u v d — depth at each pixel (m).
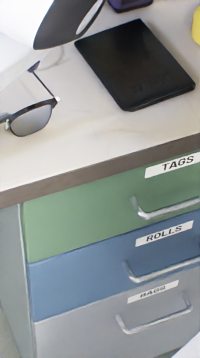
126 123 0.821
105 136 0.807
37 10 0.452
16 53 0.610
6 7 0.457
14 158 0.782
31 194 0.777
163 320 1.138
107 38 0.898
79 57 0.890
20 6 0.453
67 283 0.994
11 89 0.851
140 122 0.823
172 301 1.188
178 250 1.051
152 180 0.877
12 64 0.607
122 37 0.898
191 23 0.941
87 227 0.901
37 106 0.771
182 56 0.898
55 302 1.024
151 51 0.882
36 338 1.093
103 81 0.855
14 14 0.459
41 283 0.965
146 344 1.294
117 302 1.106
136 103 0.831
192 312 1.262
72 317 1.084
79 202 0.851
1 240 1.120
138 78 0.853
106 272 1.015
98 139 0.804
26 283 0.986
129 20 0.940
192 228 1.016
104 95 0.849
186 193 0.934
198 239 1.035
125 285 1.071
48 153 0.789
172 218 0.975
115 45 0.889
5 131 0.807
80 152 0.791
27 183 0.763
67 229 0.887
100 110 0.833
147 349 1.316
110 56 0.878
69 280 0.990
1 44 0.609
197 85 0.865
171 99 0.848
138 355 1.321
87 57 0.880
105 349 1.235
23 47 0.616
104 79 0.856
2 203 0.769
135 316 1.175
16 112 0.766
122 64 0.868
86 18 0.491
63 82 0.861
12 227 0.941
